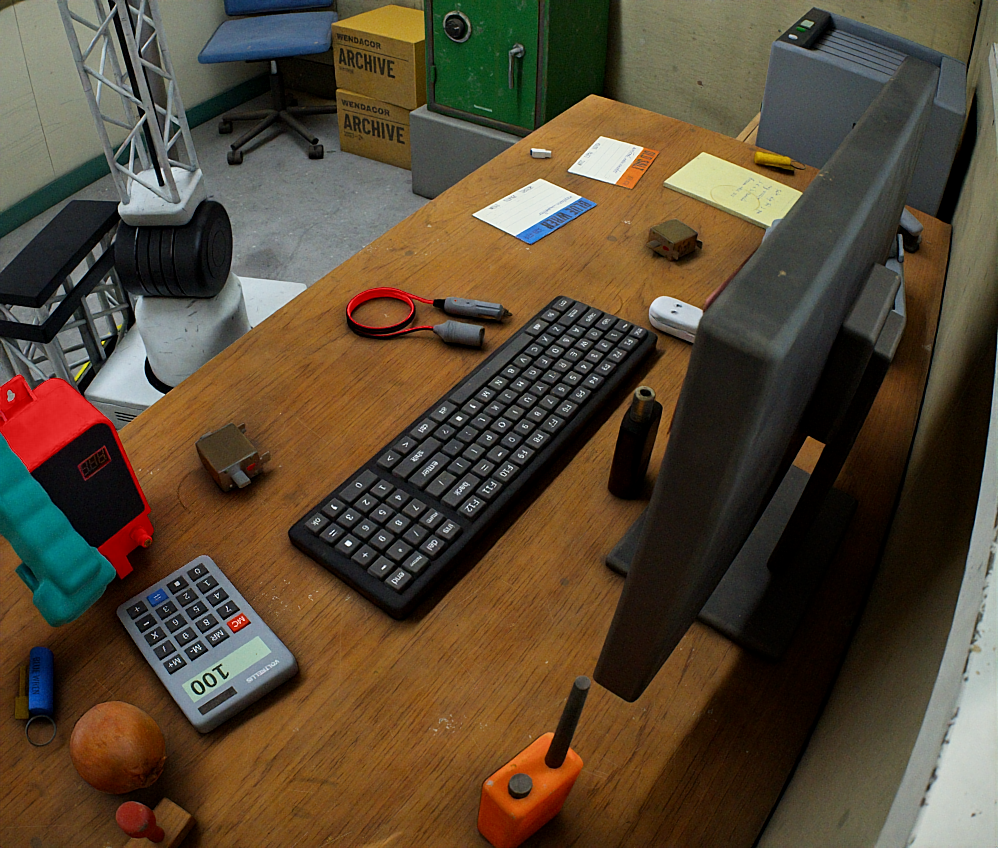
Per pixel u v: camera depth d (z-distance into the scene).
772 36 1.946
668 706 0.555
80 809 0.491
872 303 0.458
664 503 0.343
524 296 0.942
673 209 1.091
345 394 0.827
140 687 0.577
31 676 0.557
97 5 0.892
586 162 1.193
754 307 0.280
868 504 0.686
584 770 0.521
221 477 0.718
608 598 0.635
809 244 0.312
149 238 1.092
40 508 0.405
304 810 0.504
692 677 0.572
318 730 0.554
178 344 1.195
